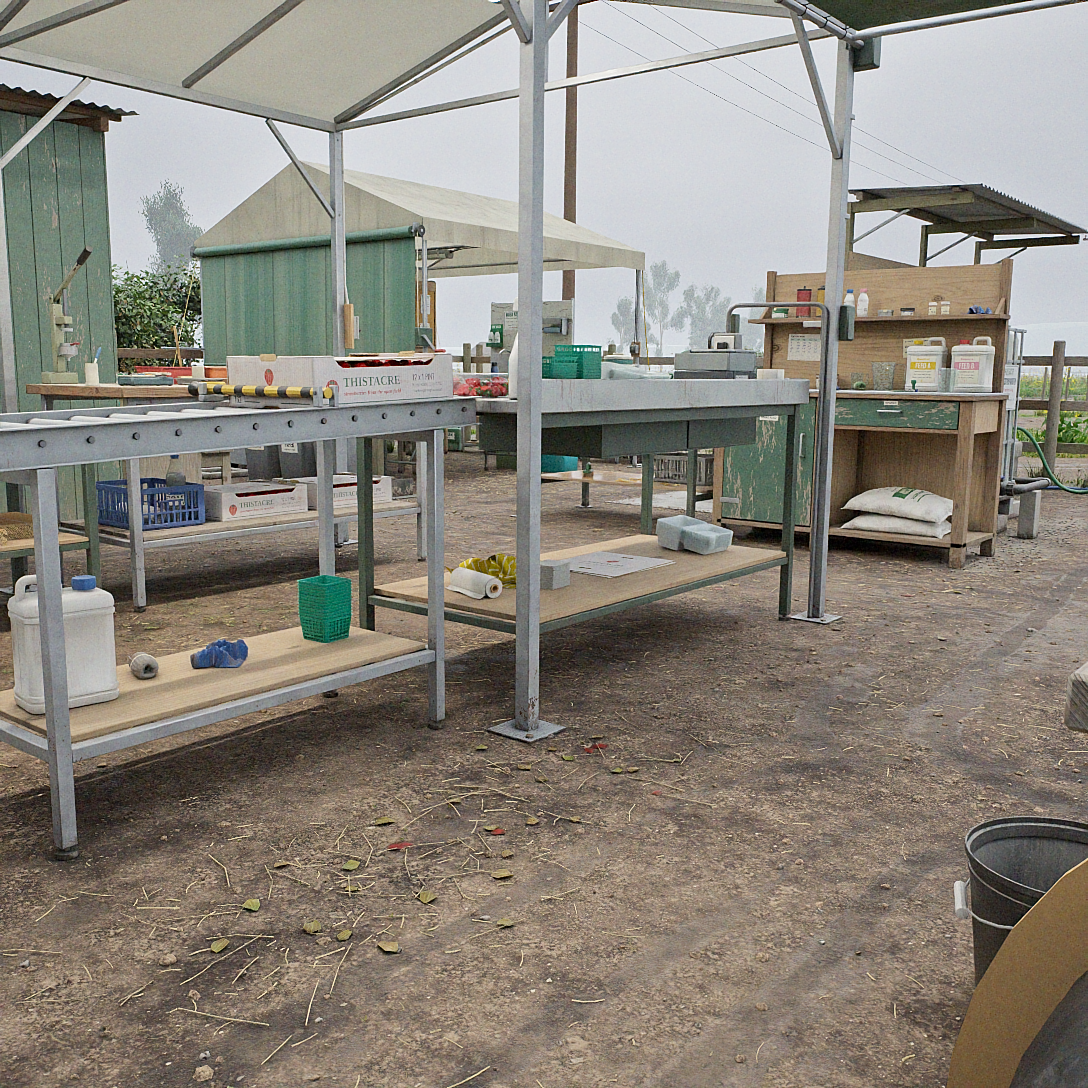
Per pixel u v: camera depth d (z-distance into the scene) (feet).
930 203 22.504
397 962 5.720
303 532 20.590
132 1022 5.166
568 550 13.439
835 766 8.636
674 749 8.974
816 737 9.320
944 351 18.445
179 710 7.496
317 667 8.533
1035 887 5.528
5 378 14.444
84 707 7.470
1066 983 1.669
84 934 5.950
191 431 7.285
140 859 6.864
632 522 22.455
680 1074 4.830
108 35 14.443
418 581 11.371
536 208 8.641
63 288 14.289
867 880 6.694
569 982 5.546
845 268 23.751
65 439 6.615
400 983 5.518
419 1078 4.782
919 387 18.621
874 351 19.641
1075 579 16.720
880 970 5.688
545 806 7.783
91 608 7.424
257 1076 4.781
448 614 10.232
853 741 9.225
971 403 17.028
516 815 7.615
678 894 6.489
